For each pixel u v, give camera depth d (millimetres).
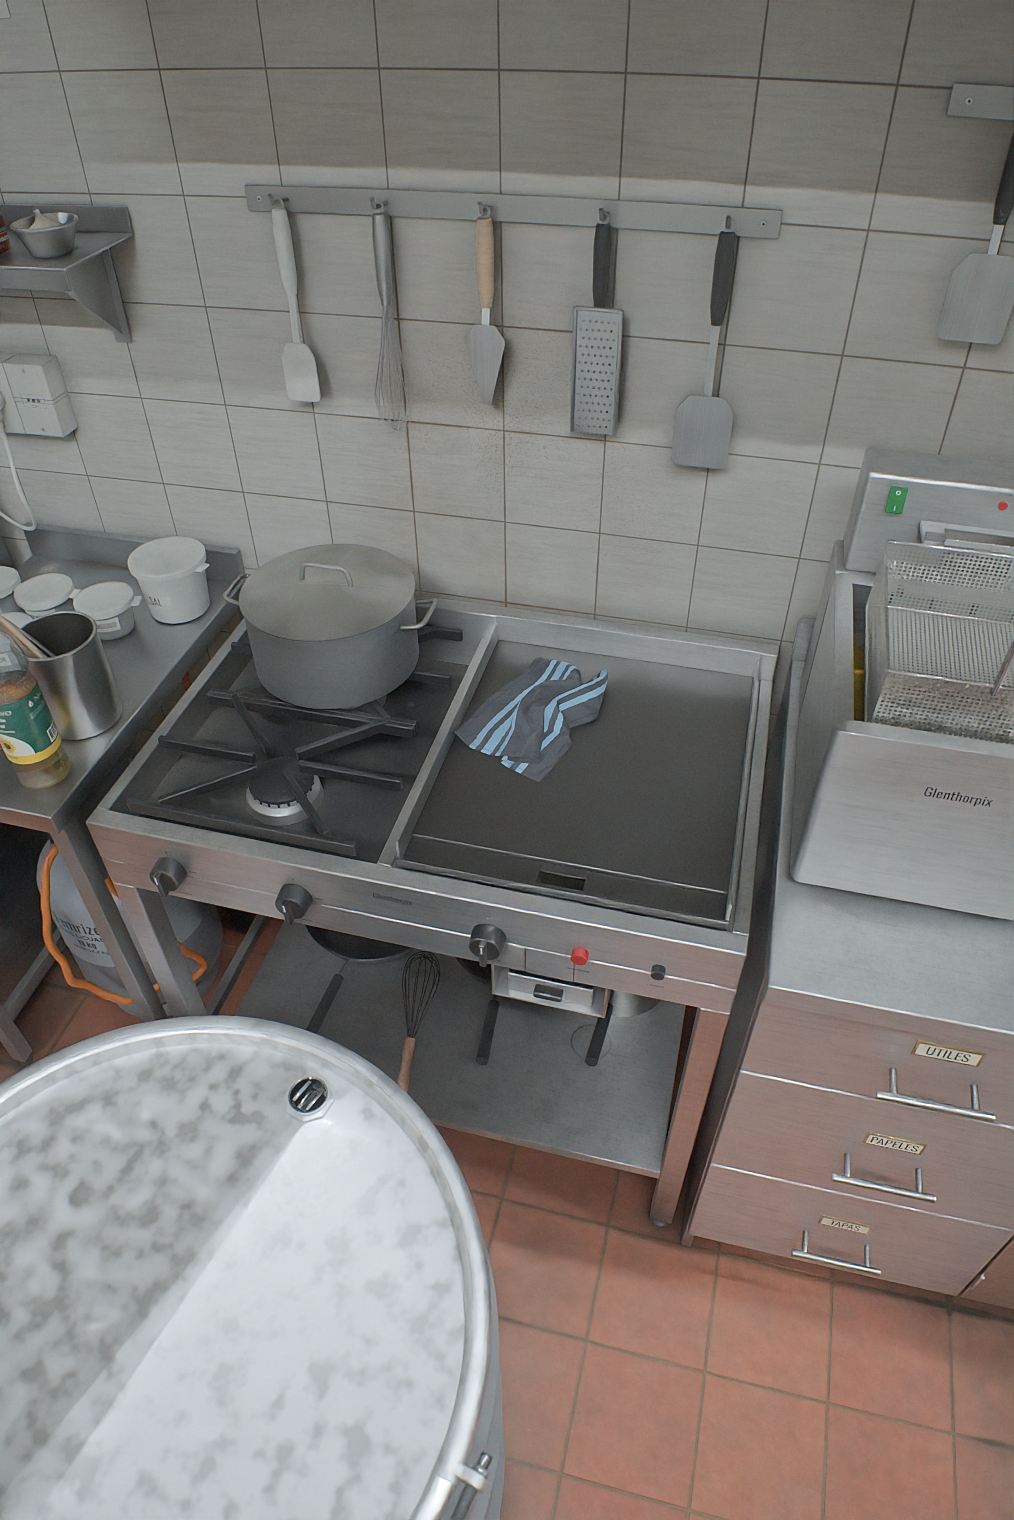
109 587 1592
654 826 1296
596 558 1514
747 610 1506
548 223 1199
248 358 1435
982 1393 1522
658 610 1549
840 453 1305
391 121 1169
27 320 1484
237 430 1524
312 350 1401
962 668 1096
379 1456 791
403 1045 1768
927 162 1055
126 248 1365
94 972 1923
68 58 1208
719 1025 1263
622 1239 1722
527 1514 1421
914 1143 1260
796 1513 1413
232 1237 926
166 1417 812
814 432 1295
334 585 1450
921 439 1263
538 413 1379
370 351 1380
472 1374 814
